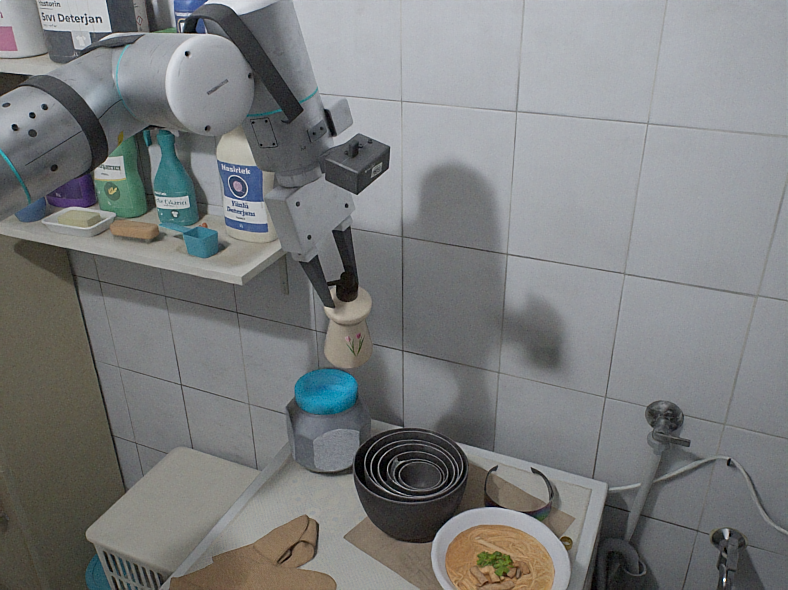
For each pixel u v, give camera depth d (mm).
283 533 1202
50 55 1246
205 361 1720
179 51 701
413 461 1276
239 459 1829
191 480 1759
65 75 751
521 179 1198
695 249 1130
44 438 1778
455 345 1399
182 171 1414
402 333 1441
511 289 1296
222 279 1272
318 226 904
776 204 1054
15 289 1622
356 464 1225
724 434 1247
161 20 1353
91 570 1955
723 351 1184
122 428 1981
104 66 780
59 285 1735
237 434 1789
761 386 1183
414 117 1228
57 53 1229
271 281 1523
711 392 1224
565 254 1224
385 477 1261
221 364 1701
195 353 1722
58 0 1180
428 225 1308
